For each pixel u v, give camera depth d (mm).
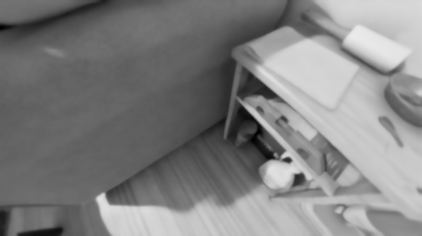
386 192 138
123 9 162
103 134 293
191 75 322
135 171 514
